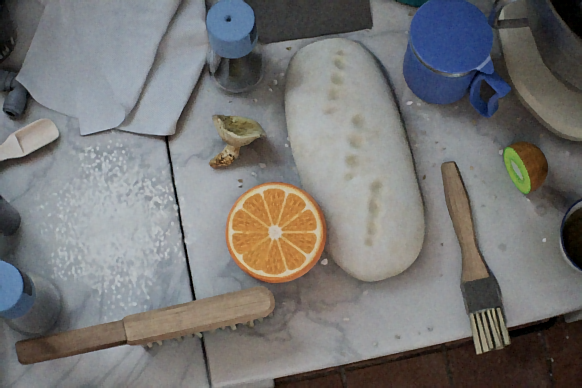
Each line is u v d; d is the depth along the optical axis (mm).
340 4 1039
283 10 1037
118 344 880
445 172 979
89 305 954
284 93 988
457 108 1010
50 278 962
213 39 907
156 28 1008
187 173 992
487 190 985
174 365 937
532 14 894
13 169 994
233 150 979
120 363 937
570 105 974
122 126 1004
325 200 935
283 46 1031
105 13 1039
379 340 943
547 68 986
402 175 942
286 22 1035
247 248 905
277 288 958
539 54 990
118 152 999
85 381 932
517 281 958
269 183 910
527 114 1008
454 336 944
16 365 936
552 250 967
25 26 1042
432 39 922
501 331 933
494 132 1003
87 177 991
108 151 999
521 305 951
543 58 981
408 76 992
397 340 943
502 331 929
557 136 1001
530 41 995
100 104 1011
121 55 1018
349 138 942
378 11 1043
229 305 887
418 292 956
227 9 905
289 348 941
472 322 935
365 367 1745
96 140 1003
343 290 957
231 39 896
